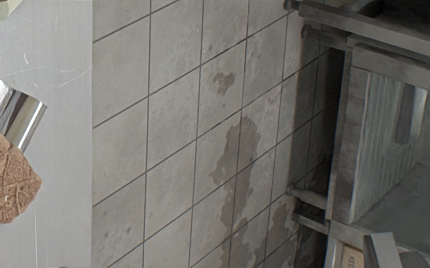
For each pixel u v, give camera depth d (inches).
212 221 108.53
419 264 8.98
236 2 99.16
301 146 119.57
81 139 30.36
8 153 26.06
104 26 84.81
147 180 96.53
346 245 121.66
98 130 88.40
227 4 98.03
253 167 111.89
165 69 93.31
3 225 28.84
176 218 102.66
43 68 28.14
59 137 29.55
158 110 94.41
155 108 93.94
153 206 98.71
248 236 116.11
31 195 26.47
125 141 91.91
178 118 97.37
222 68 100.74
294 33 109.99
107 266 95.84
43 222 30.17
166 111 95.46
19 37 27.06
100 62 85.82
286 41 109.13
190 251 106.91
